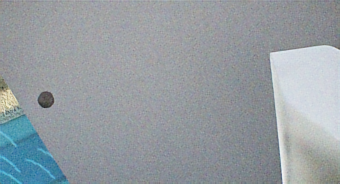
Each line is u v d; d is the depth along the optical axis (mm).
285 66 129
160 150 231
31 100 229
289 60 131
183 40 227
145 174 232
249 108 230
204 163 232
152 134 231
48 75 228
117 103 229
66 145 231
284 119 121
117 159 232
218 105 230
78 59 227
